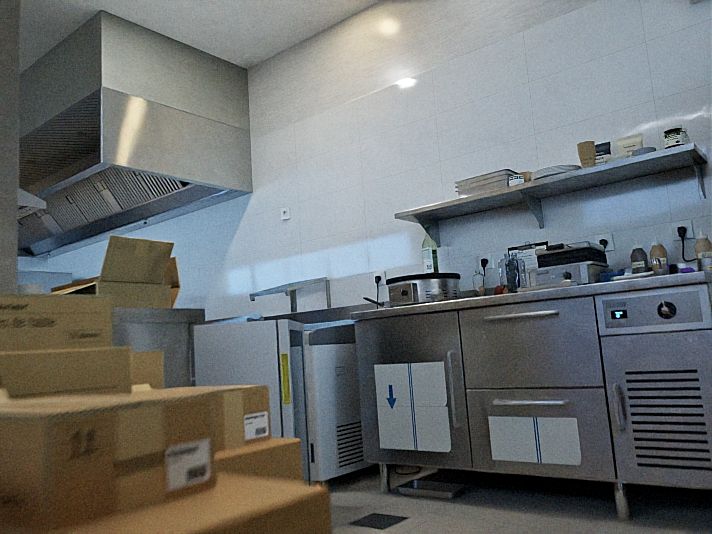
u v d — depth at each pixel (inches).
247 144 186.82
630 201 115.66
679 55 111.91
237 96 186.56
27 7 151.17
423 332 110.93
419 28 150.08
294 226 173.26
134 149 155.65
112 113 152.23
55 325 36.05
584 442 91.44
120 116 153.87
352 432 129.12
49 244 250.28
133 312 78.89
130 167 154.03
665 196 111.82
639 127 115.52
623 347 88.96
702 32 109.73
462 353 105.64
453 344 106.81
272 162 181.04
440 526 93.43
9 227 64.66
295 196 173.82
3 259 63.73
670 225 110.95
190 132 170.41
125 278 83.21
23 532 18.51
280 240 176.57
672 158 103.35
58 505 18.36
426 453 108.81
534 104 129.36
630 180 115.91
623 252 115.85
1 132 65.42
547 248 104.28
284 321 97.93
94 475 19.42
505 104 133.69
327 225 165.15
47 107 170.48
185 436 22.50
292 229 173.70
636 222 114.72
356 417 131.12
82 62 158.76
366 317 118.59
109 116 151.46
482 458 101.84
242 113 187.17
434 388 108.62
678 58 111.98
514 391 99.04
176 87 168.98
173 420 22.16
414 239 146.67
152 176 190.58
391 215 151.56
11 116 66.48
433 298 110.46
